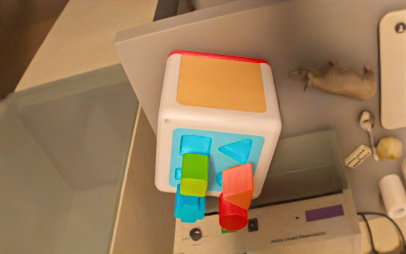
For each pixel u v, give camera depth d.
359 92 0.563
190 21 0.575
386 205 0.732
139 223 0.670
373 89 0.566
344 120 0.675
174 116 0.489
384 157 0.687
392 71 0.584
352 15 0.548
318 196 0.778
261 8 0.550
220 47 0.594
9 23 1.526
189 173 0.462
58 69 1.017
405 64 0.575
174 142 0.513
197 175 0.461
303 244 0.551
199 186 0.464
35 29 1.544
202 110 0.494
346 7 0.540
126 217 0.626
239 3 0.574
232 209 0.488
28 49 1.606
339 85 0.562
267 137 0.502
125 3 1.209
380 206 0.829
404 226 0.825
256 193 0.574
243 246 0.577
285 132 0.698
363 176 0.767
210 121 0.491
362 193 0.801
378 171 0.756
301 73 0.582
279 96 0.648
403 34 0.542
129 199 0.652
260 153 0.520
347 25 0.559
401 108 0.630
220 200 0.511
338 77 0.562
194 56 0.582
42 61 1.087
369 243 0.825
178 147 0.518
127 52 0.604
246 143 0.525
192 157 0.481
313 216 0.578
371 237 0.781
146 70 0.625
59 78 0.979
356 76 0.564
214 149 0.518
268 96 0.528
